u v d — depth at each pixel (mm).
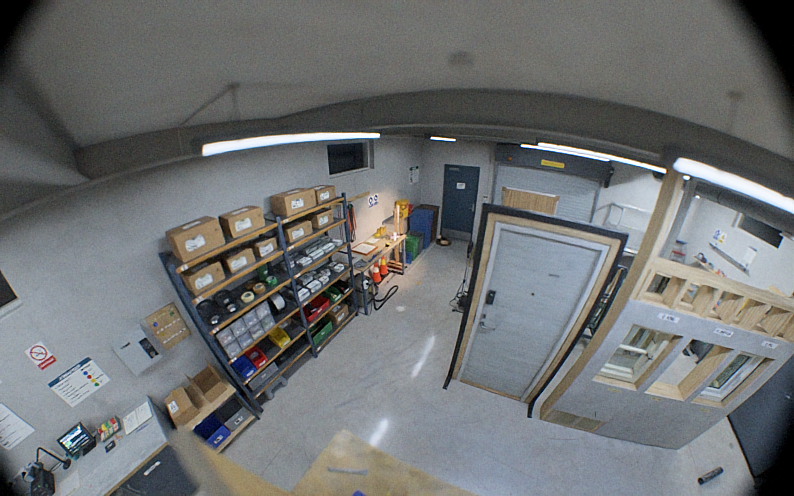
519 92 1075
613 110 855
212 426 1860
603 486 1187
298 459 1796
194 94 768
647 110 713
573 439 1707
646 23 208
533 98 1077
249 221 1834
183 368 1728
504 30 452
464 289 4011
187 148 1452
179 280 1327
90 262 960
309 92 1228
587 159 3567
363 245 4041
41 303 649
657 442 1245
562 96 958
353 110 1706
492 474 1603
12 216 444
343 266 3269
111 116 589
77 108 370
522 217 1530
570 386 1641
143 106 659
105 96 412
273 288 2178
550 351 1863
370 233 4410
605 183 3638
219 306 1904
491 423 2082
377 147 3930
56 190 674
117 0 133
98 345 1024
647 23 206
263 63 654
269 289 2162
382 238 4334
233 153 1839
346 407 2364
